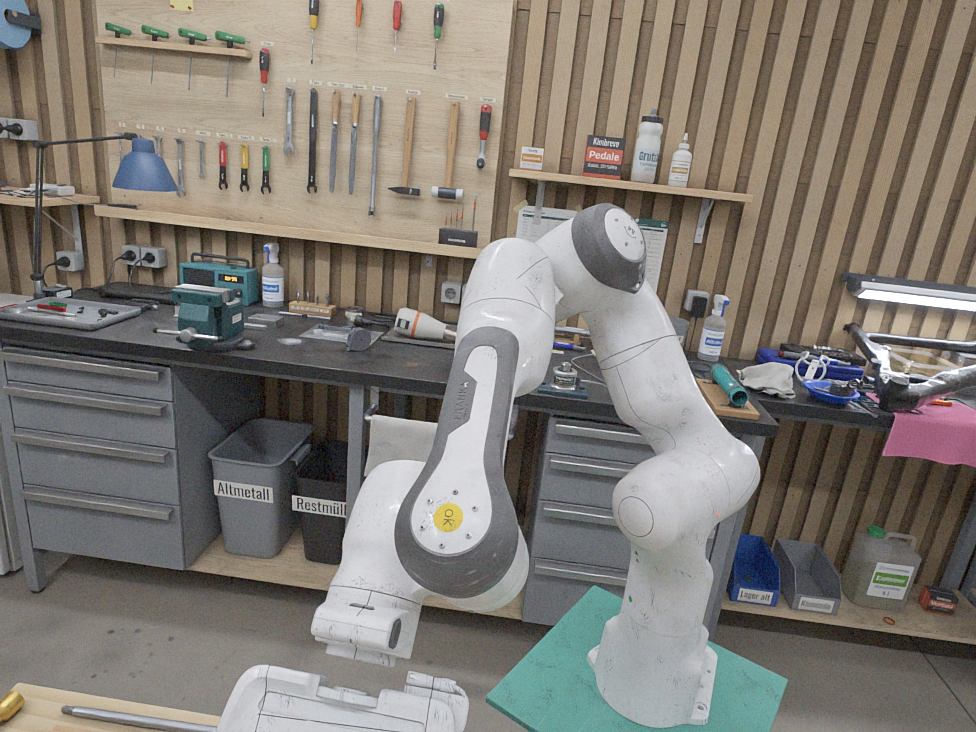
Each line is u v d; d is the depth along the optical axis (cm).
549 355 68.6
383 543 57.0
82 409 180.2
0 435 197.0
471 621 212.3
